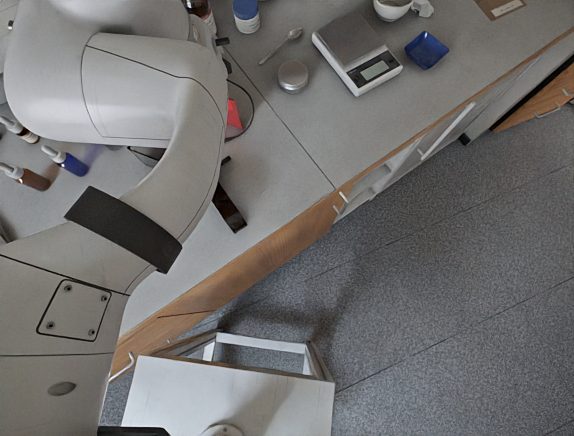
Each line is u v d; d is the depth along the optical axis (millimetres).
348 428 1339
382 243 1548
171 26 252
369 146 690
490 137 1705
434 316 1461
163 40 203
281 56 749
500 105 1384
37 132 215
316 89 726
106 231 150
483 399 1373
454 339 1436
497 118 1477
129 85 192
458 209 1597
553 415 1360
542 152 1685
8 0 582
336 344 1426
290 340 1428
